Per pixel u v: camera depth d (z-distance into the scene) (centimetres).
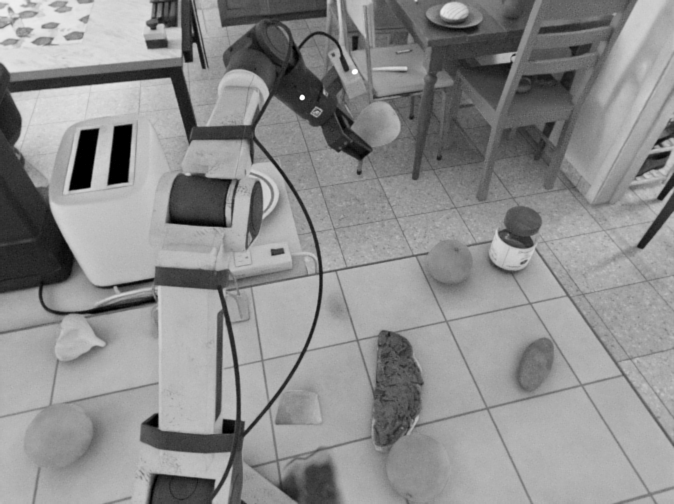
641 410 68.2
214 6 384.6
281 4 357.8
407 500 60.1
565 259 208.5
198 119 279.6
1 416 67.2
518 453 64.1
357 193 236.8
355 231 219.3
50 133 269.3
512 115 204.0
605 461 63.5
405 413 66.4
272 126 275.3
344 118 69.4
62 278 84.7
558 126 246.6
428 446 57.4
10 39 170.8
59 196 73.1
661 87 186.4
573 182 241.9
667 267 205.8
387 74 223.4
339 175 246.1
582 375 71.7
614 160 212.4
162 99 293.9
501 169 249.9
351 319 78.1
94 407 68.0
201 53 311.4
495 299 81.0
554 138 251.4
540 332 76.7
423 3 206.9
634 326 185.8
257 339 75.5
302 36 352.8
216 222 45.4
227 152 47.1
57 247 83.0
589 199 231.9
